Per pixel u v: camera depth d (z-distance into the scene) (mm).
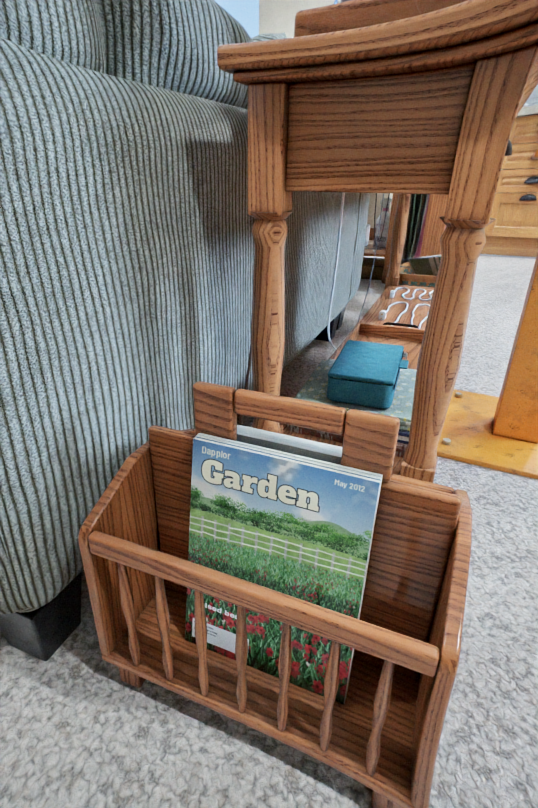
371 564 517
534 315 1033
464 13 460
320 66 527
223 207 768
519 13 450
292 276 1148
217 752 549
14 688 617
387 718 526
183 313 710
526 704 606
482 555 827
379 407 799
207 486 534
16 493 493
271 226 641
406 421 777
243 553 538
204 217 719
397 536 489
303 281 1232
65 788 527
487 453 1098
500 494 981
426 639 531
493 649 667
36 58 451
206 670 526
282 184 614
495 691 616
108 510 531
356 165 581
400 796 469
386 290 1871
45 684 620
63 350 506
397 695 548
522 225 3438
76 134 473
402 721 523
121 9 682
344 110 562
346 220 1525
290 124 591
